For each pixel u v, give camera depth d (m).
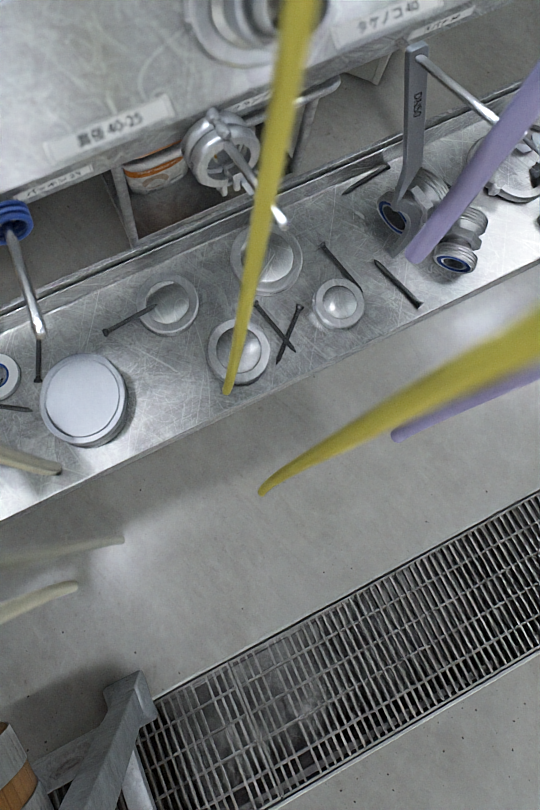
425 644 1.606
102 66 0.476
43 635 1.641
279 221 0.598
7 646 1.634
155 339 0.944
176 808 1.611
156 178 1.892
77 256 2.058
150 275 0.984
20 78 0.465
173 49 0.485
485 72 2.289
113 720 1.333
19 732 1.562
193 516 1.741
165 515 1.744
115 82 0.479
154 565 1.697
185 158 0.708
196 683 1.610
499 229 0.995
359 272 0.975
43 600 0.548
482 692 1.563
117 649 1.624
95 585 1.683
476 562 1.675
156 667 1.606
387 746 1.527
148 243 0.932
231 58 0.473
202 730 1.673
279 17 0.472
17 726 1.567
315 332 0.940
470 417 1.820
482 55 2.319
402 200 0.870
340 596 1.654
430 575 1.676
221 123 0.675
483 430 1.804
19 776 0.987
